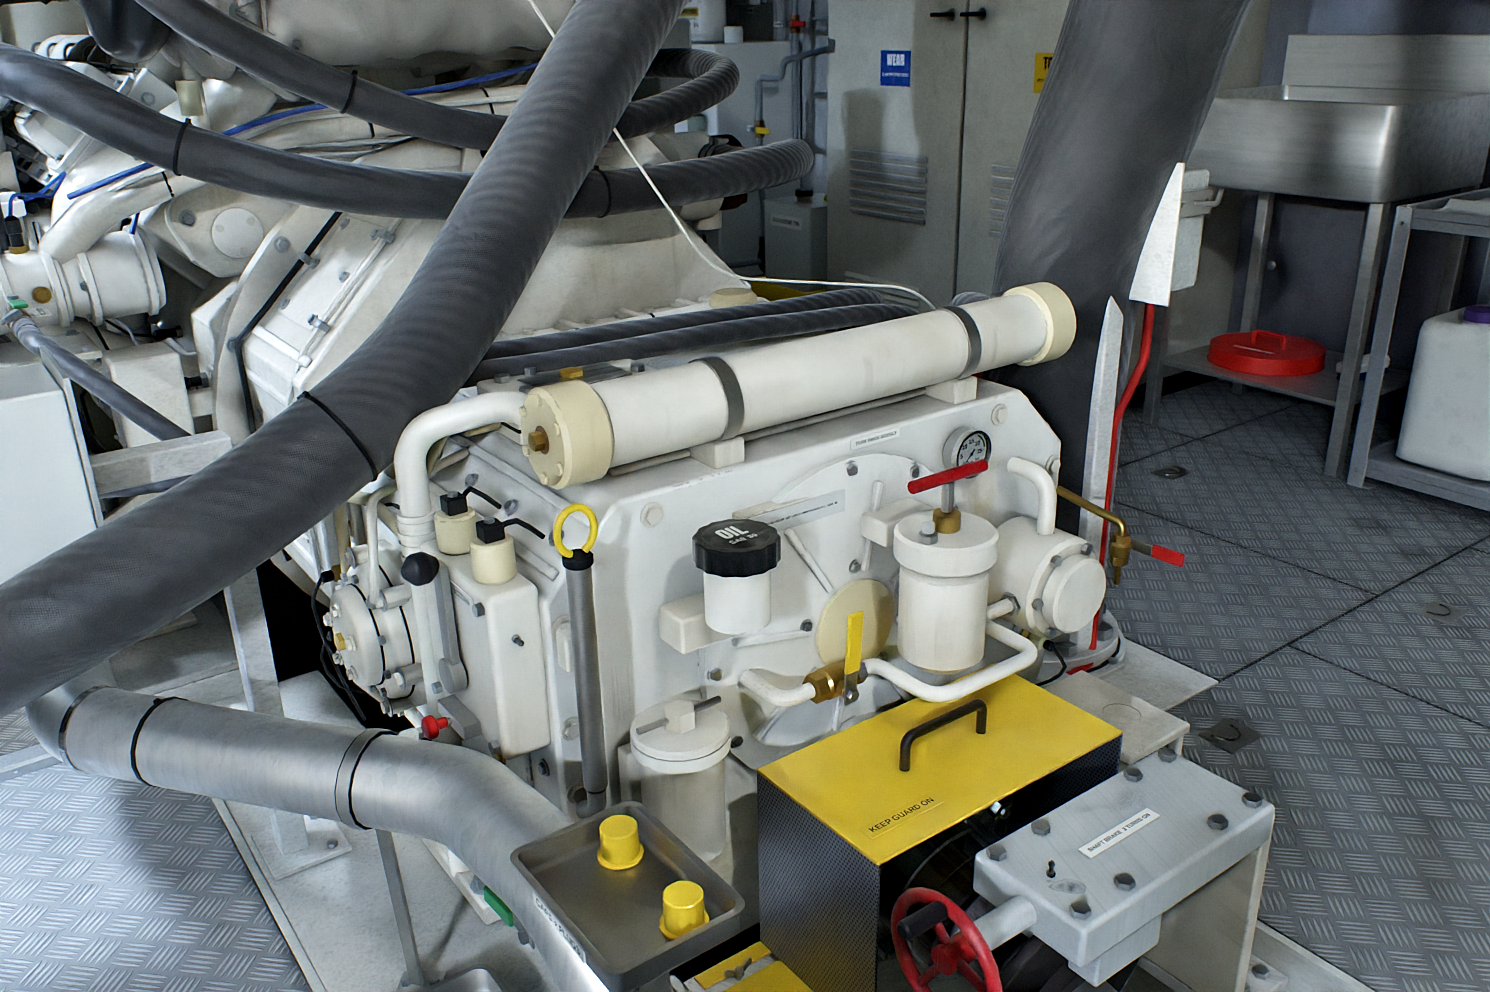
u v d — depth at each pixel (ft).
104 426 13.746
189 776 4.123
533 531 3.972
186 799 5.621
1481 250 9.316
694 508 4.180
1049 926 3.712
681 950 3.004
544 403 3.829
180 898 4.985
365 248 5.824
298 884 5.049
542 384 4.632
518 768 4.507
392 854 4.201
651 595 4.180
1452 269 9.259
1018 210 5.760
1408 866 4.995
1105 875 3.816
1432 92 9.176
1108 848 3.937
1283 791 5.487
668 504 4.107
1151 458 9.526
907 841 3.968
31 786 5.746
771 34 15.430
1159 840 3.969
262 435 4.097
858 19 11.927
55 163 6.730
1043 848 3.945
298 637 9.831
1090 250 5.595
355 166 5.233
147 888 5.047
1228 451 9.633
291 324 5.981
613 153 7.605
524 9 6.280
